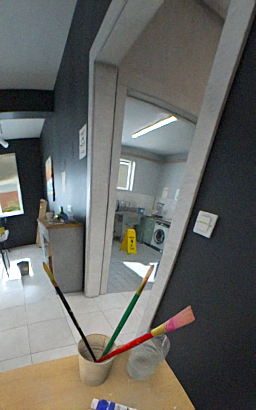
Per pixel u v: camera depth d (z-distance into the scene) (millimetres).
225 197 273
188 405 363
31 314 1840
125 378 414
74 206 1467
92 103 441
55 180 1759
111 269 2628
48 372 426
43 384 406
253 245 272
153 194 3163
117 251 3355
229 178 231
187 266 549
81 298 2023
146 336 225
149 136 1521
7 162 2048
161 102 439
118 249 3473
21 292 2164
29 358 1461
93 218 1220
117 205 3396
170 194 2765
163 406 366
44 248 2025
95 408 349
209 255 430
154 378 412
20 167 2169
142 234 3809
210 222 358
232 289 396
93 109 472
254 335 364
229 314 439
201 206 360
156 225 3230
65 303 291
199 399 677
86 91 423
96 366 319
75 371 427
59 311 1860
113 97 414
